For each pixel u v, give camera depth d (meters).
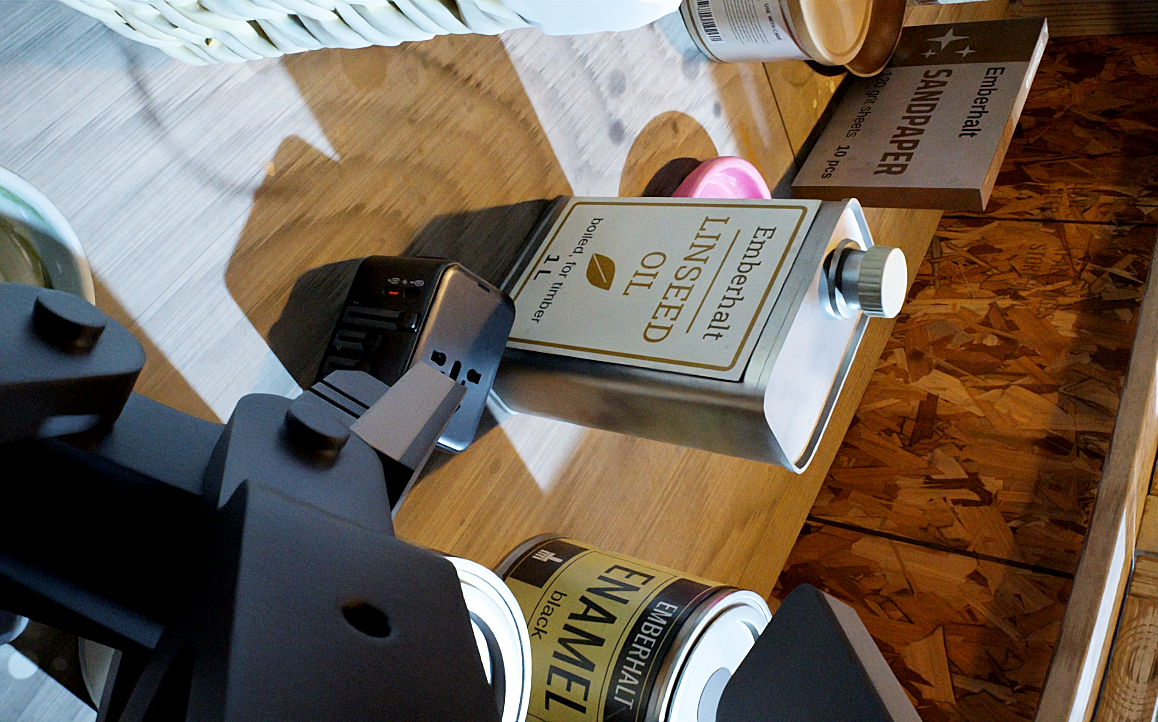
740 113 0.634
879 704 0.085
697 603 0.427
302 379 0.382
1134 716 0.662
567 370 0.411
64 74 0.294
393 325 0.370
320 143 0.377
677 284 0.406
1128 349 0.776
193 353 0.343
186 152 0.332
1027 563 0.681
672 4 0.206
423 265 0.373
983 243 0.944
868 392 0.867
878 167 0.673
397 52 0.403
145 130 0.319
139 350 0.065
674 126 0.574
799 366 0.376
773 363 0.353
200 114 0.334
